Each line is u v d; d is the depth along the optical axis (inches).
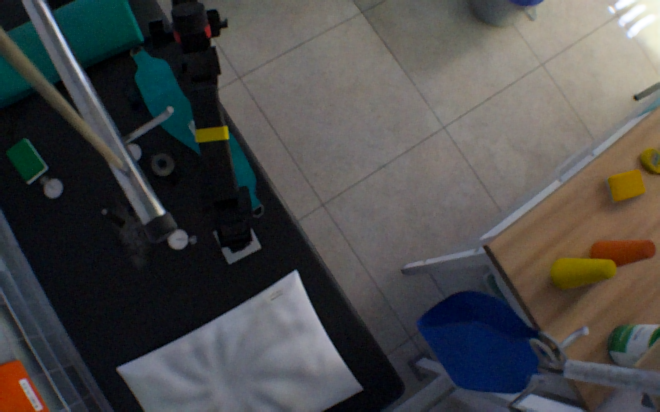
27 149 49.39
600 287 45.73
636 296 46.09
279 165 76.32
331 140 78.13
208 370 45.55
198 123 33.61
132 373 45.25
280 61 79.55
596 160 48.30
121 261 49.67
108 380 47.29
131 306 48.95
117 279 49.26
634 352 40.54
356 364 50.73
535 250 45.53
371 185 77.58
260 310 47.85
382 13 83.63
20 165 48.99
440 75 82.78
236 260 50.71
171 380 44.90
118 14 50.68
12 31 49.49
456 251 66.76
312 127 78.13
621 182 47.06
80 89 18.63
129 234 50.18
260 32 80.09
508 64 85.03
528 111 83.77
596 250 45.48
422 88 81.87
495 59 84.86
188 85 33.32
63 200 50.01
